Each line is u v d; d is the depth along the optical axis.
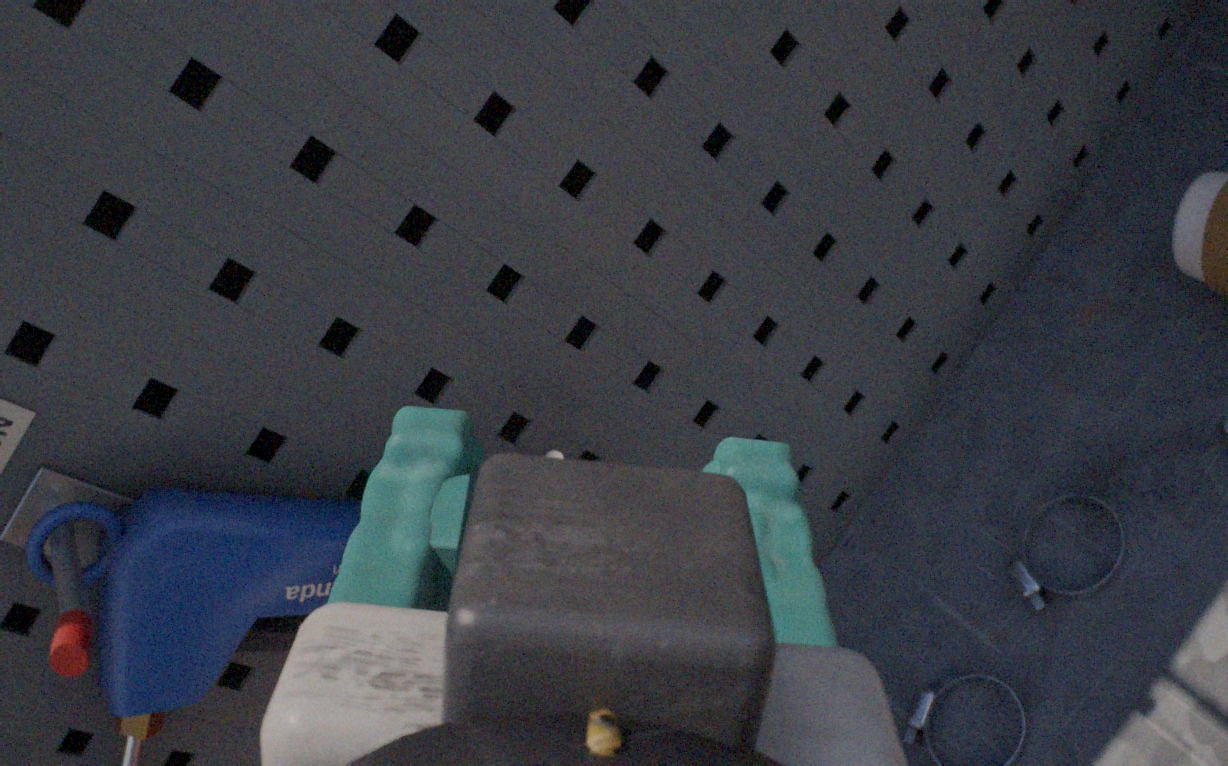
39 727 0.321
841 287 0.439
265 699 0.368
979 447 0.498
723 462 0.213
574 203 0.347
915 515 0.505
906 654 0.483
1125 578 0.438
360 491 0.377
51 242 0.262
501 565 0.113
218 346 0.301
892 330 0.471
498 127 0.342
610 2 0.320
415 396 0.347
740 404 0.436
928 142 0.429
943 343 0.498
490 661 0.107
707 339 0.409
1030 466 0.480
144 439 0.300
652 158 0.356
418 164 0.310
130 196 0.268
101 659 0.312
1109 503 0.453
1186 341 0.456
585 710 0.109
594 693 0.108
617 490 0.130
